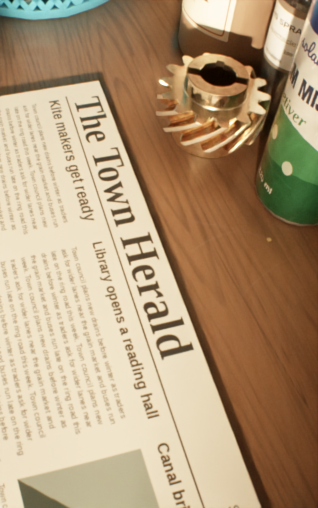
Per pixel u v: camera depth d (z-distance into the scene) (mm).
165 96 364
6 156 376
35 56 437
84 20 466
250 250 355
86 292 327
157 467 277
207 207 370
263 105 371
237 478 277
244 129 359
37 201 358
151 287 332
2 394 291
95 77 428
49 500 264
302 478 282
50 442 280
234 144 369
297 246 359
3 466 271
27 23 459
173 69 379
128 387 299
